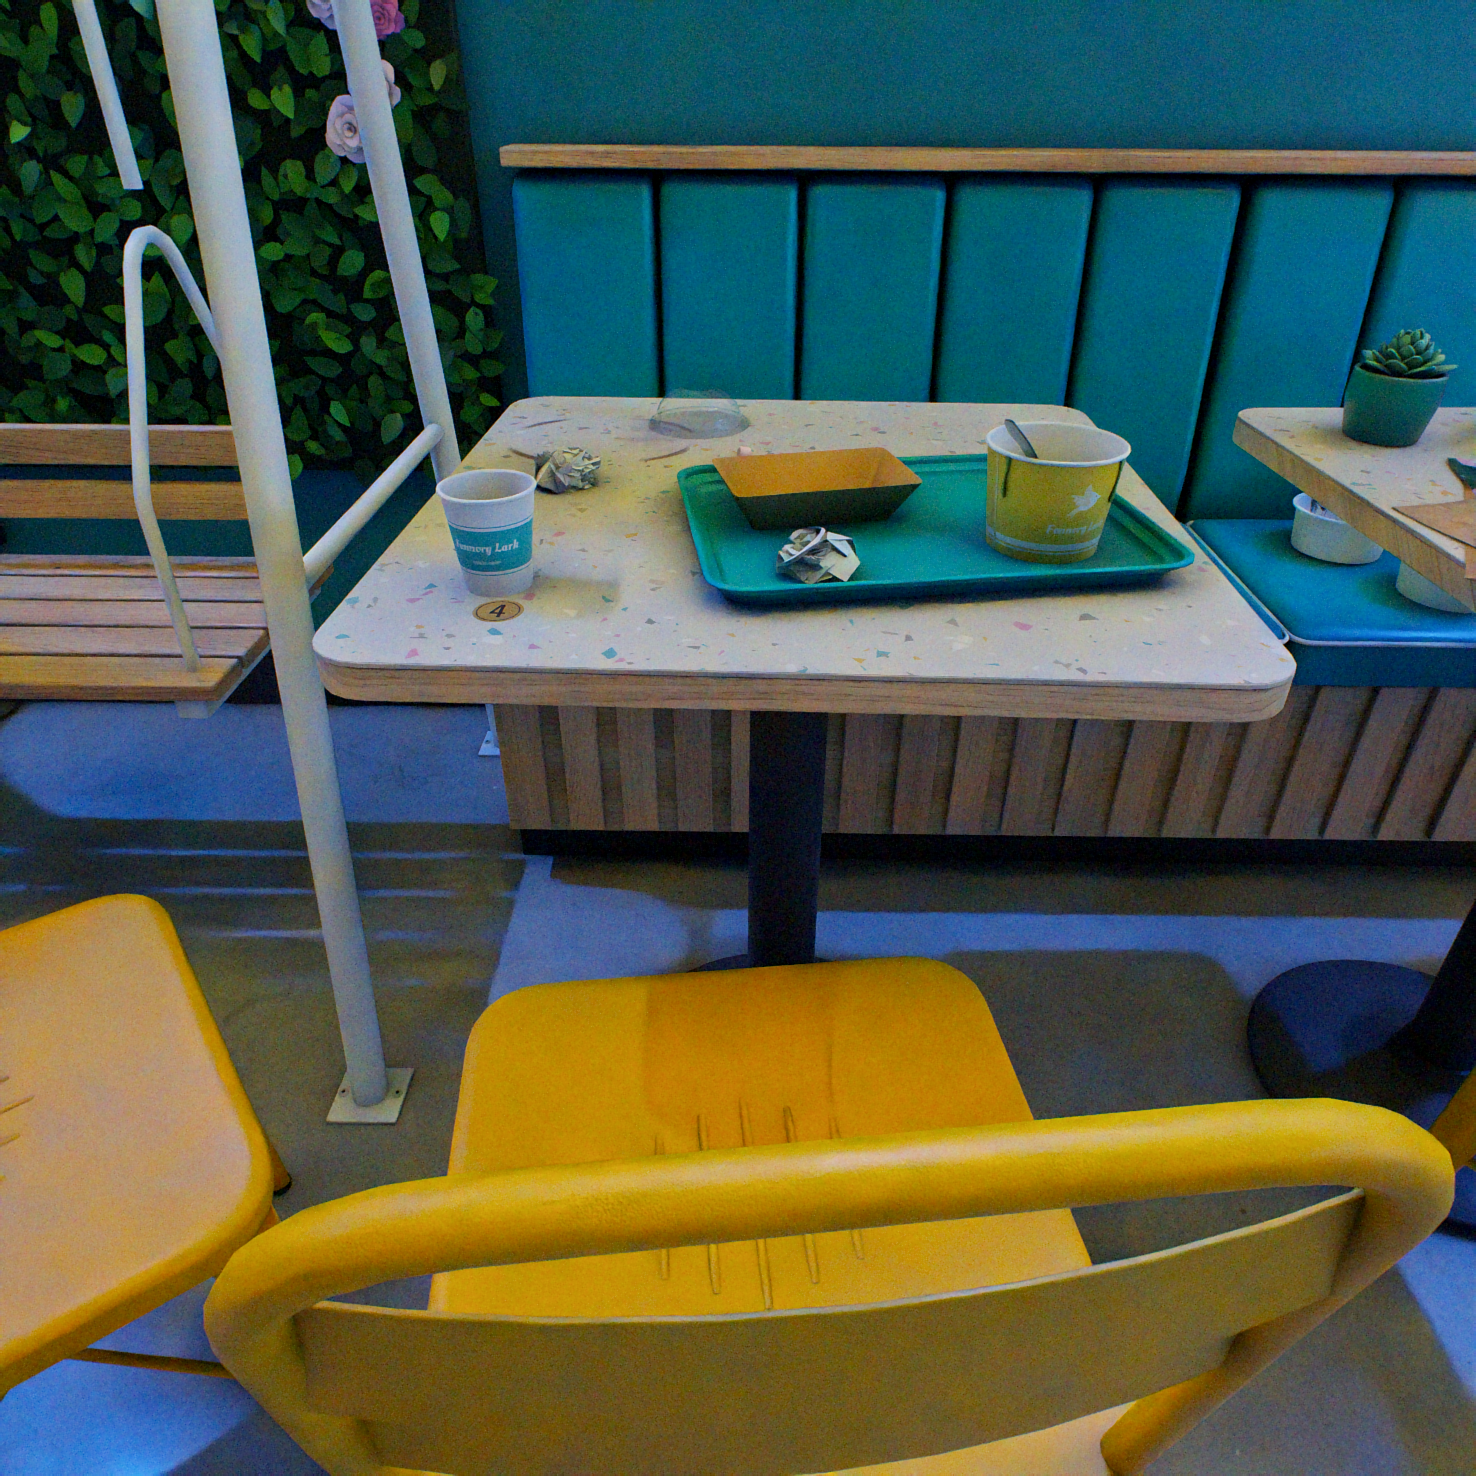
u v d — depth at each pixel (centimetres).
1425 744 144.7
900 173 148.9
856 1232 64.7
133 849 165.9
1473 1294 106.6
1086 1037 134.7
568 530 81.5
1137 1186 26.1
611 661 63.4
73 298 160.3
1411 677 136.9
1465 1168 115.9
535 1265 62.8
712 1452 38.2
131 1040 77.1
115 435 134.3
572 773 149.1
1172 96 148.6
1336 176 148.7
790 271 153.0
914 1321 29.9
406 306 136.3
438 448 149.9
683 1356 29.8
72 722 198.0
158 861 163.4
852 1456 39.4
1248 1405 97.5
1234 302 154.6
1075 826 153.2
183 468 176.3
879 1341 30.2
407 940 149.0
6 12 141.9
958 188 148.2
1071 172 149.6
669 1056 76.3
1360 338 157.8
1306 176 148.6
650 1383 30.6
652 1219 25.0
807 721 96.6
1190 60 146.2
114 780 182.0
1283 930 151.9
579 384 160.2
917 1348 30.7
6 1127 71.0
